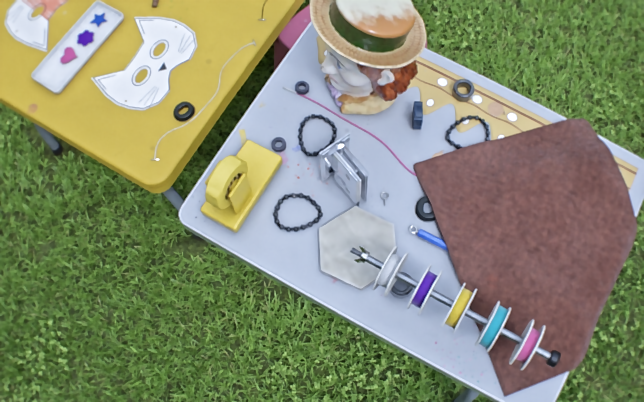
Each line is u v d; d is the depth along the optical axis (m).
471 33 1.895
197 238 1.706
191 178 1.772
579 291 1.014
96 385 1.596
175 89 1.296
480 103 1.139
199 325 1.646
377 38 0.954
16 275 1.693
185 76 1.306
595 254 1.038
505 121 1.126
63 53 1.331
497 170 1.085
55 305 1.666
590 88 1.858
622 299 1.648
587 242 1.042
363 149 1.112
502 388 0.973
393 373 1.600
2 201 1.766
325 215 1.074
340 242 1.049
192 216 1.077
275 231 1.067
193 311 1.656
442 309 1.020
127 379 1.600
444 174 1.090
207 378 1.585
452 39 1.903
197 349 1.626
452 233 1.048
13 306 1.643
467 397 1.382
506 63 1.870
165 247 1.716
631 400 1.546
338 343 1.624
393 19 0.968
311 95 1.148
